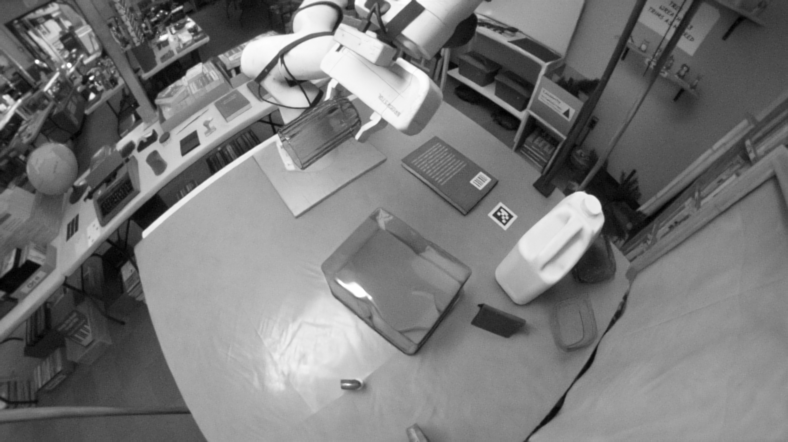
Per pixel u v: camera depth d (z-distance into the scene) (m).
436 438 0.481
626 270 0.665
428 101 0.315
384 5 0.282
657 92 1.176
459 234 0.723
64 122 2.195
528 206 0.770
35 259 0.644
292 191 0.765
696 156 1.131
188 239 0.700
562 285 0.651
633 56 1.179
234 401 0.497
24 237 0.665
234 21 3.968
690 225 0.423
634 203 1.807
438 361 0.570
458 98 2.405
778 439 0.079
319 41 0.487
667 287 0.450
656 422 0.216
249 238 0.707
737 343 0.170
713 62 0.758
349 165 0.811
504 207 0.766
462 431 0.487
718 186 0.526
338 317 0.616
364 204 0.763
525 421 0.487
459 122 0.936
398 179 0.806
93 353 1.094
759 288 0.175
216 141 1.120
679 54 0.904
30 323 0.968
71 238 0.827
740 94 0.712
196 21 4.533
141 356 1.220
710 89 0.848
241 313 0.607
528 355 0.568
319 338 0.590
